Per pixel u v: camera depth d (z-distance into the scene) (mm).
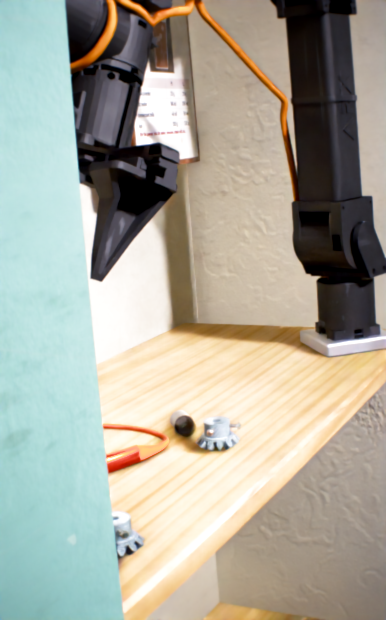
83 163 678
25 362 253
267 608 1226
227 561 1240
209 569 1231
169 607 1131
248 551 1221
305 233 921
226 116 1109
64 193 268
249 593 1235
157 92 951
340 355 928
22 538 252
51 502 265
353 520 1140
